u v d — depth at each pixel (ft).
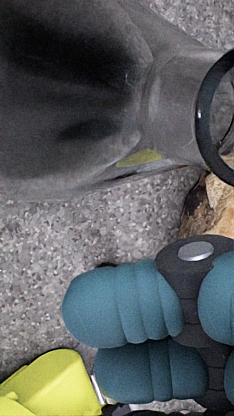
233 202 1.249
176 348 0.398
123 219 1.317
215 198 1.270
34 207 1.250
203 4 1.305
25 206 1.244
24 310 1.275
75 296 0.372
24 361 1.291
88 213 1.290
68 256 1.289
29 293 1.273
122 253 1.328
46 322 1.295
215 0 1.313
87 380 1.263
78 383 1.242
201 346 0.371
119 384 0.398
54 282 1.288
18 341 1.280
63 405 1.220
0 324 1.262
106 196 1.297
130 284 0.367
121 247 1.325
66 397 1.224
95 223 1.298
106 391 0.406
